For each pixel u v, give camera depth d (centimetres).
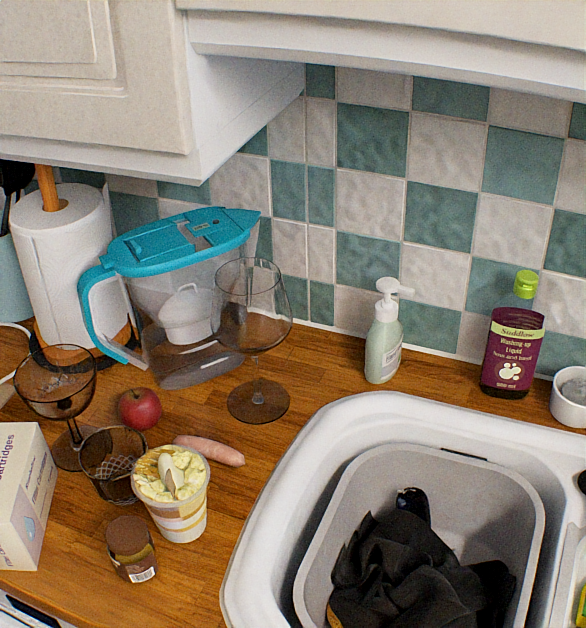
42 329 108.2
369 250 105.3
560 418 98.8
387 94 89.0
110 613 76.8
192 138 68.2
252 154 102.6
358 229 103.7
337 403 102.1
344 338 115.5
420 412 100.6
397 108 90.0
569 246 92.3
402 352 112.6
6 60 68.2
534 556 84.3
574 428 98.4
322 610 92.5
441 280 103.7
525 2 47.5
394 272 106.0
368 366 105.3
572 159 84.8
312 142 97.6
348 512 97.3
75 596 78.4
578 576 88.0
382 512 106.5
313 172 100.5
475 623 84.3
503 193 91.5
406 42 55.4
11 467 80.9
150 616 76.7
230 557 83.4
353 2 52.5
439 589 85.3
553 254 94.0
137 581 78.8
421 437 101.0
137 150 72.5
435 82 85.6
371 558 98.8
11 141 78.4
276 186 104.3
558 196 88.6
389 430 101.0
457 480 99.4
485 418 98.2
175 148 67.6
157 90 64.2
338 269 109.6
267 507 87.2
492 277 100.1
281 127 97.8
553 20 47.6
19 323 120.1
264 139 100.0
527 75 53.3
